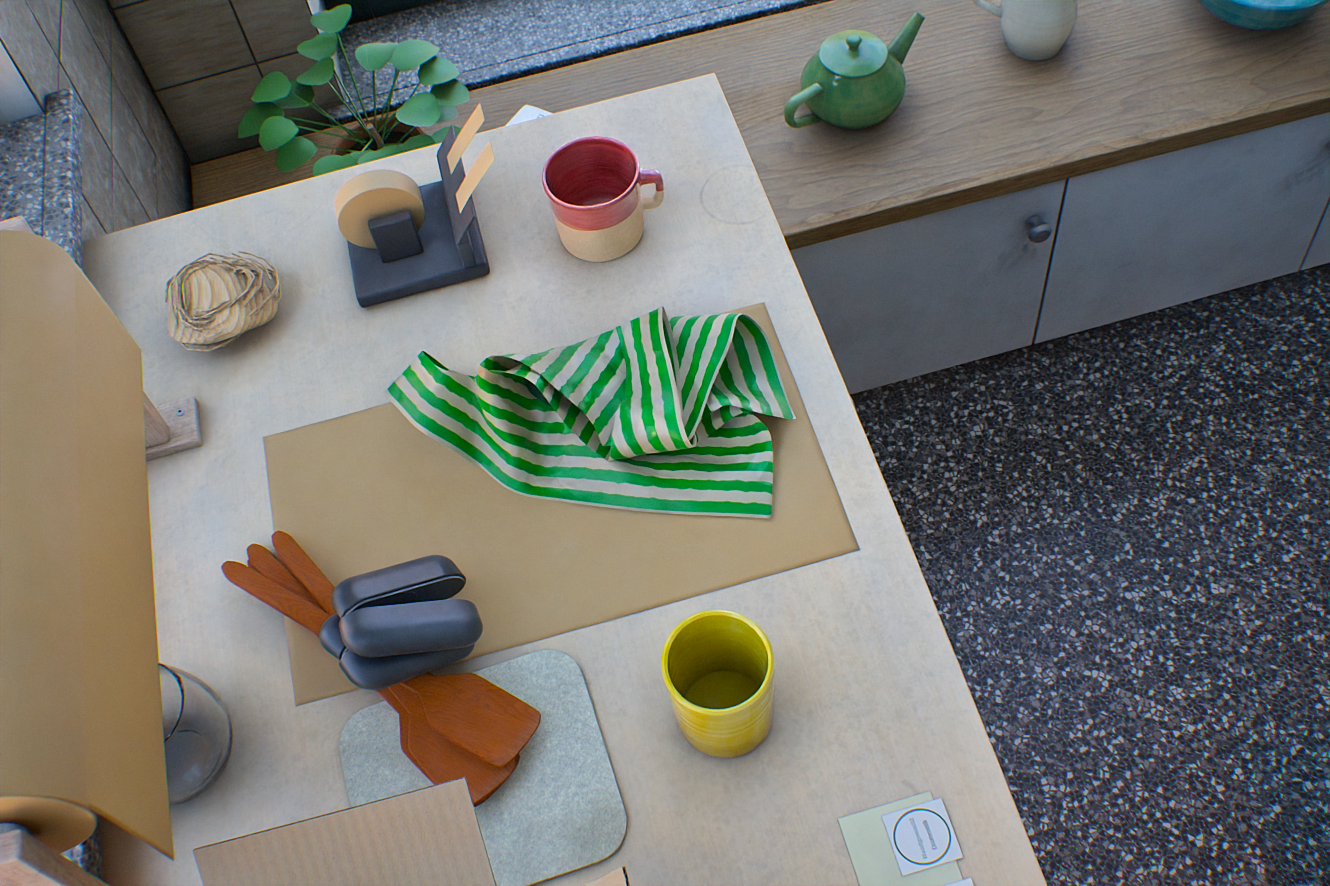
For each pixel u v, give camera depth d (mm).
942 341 2119
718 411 1154
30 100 1392
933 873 952
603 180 1301
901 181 1833
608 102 1400
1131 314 2198
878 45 1831
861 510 1117
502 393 1142
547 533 1132
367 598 1026
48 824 754
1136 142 1835
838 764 1003
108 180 1584
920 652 1045
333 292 1296
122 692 848
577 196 1308
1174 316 2276
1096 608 2005
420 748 1015
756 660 1001
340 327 1272
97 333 989
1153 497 2095
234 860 827
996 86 1915
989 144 1856
